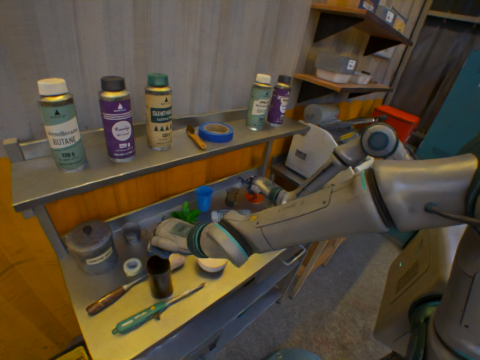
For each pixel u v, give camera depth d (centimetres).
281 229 27.7
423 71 199.8
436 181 17.8
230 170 116.6
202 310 63.2
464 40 169.6
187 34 66.1
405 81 213.5
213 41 71.4
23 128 48.5
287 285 140.5
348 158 63.2
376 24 89.8
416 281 39.5
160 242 41.5
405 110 222.1
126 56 56.8
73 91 55.2
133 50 57.2
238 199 108.2
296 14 91.9
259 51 86.4
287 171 131.7
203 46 70.1
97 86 57.0
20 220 59.8
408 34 186.3
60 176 45.4
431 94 201.5
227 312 96.8
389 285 52.5
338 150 64.5
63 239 67.7
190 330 87.9
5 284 63.3
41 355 87.2
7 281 63.8
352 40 129.2
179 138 68.9
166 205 92.4
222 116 84.2
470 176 16.4
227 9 70.9
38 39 44.3
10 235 60.3
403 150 55.9
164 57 67.2
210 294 67.6
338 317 150.9
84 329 52.5
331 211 23.4
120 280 65.9
